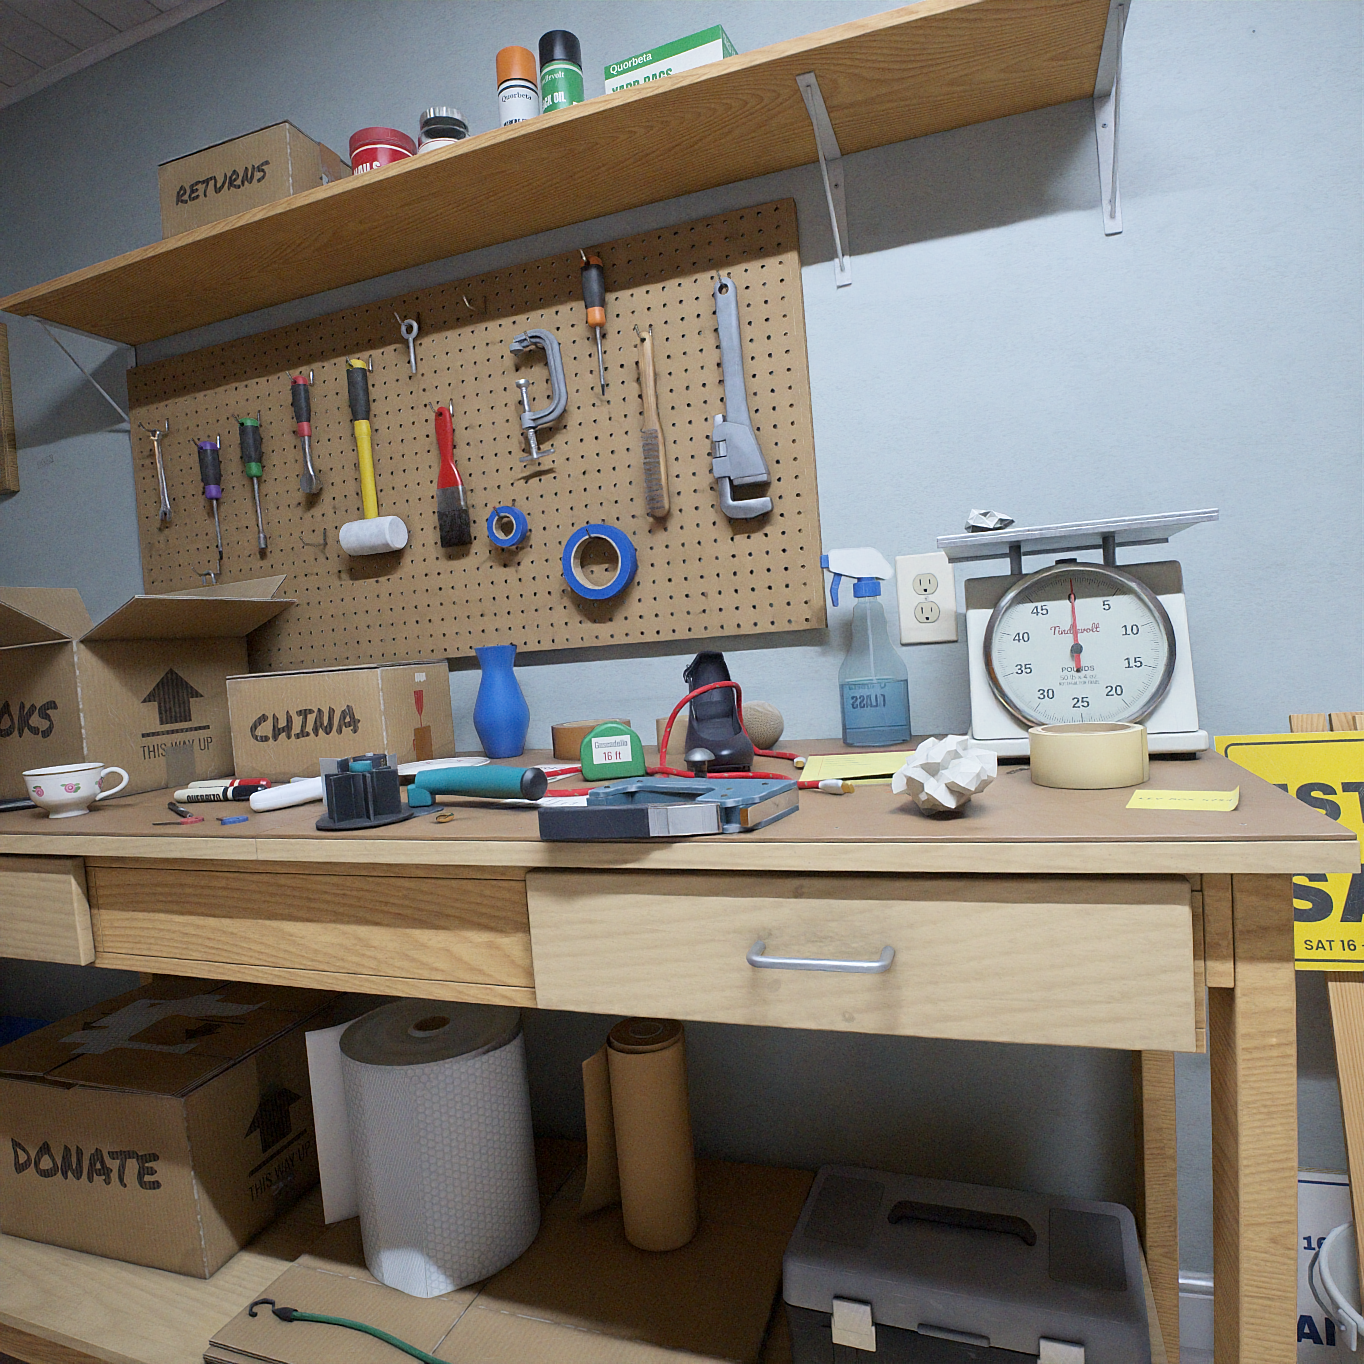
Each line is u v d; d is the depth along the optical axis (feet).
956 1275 2.802
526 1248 3.734
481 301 4.554
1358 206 3.317
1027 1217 3.053
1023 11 3.048
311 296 5.012
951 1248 2.932
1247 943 1.928
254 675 4.022
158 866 3.045
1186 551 3.611
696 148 3.816
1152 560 3.657
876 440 4.006
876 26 3.110
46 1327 3.488
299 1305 3.463
